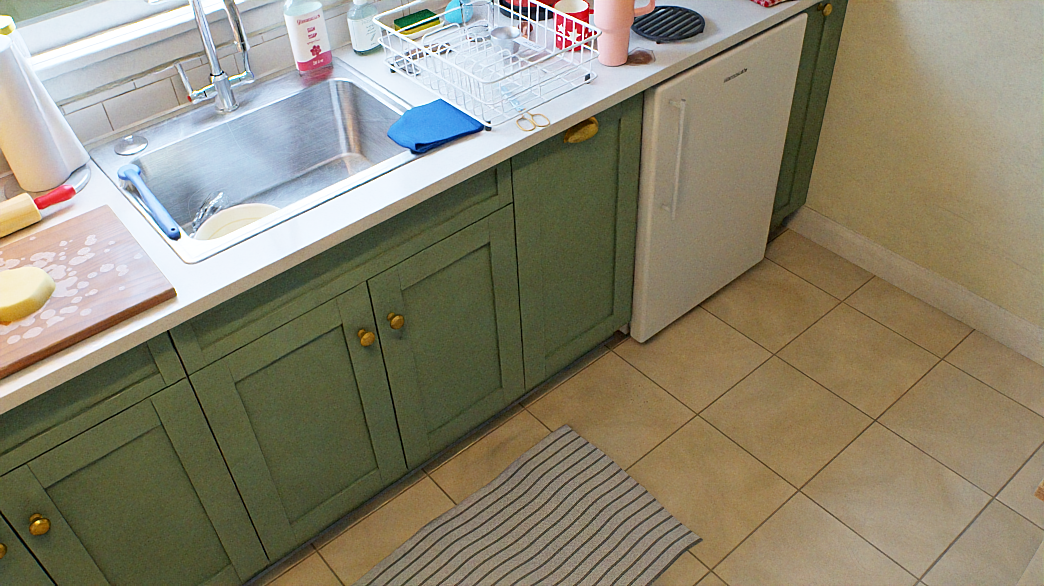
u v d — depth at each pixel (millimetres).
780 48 2238
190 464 1668
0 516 1447
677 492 2206
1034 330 2439
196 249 1542
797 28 2244
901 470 2225
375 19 1931
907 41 2343
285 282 1610
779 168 2558
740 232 2596
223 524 1811
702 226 2429
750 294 2739
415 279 1825
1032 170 2242
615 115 1992
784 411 2385
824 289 2741
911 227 2609
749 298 2725
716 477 2234
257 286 1562
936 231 2548
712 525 2130
